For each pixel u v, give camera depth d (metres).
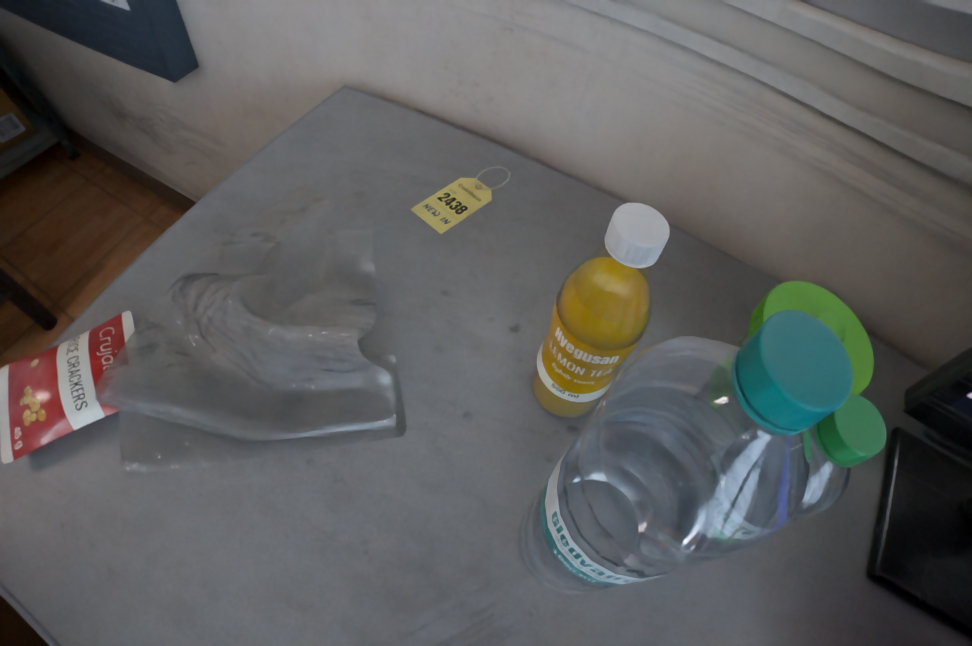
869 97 0.379
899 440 0.440
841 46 0.358
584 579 0.278
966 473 0.424
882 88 0.368
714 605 0.370
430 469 0.419
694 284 0.539
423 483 0.412
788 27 0.372
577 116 0.590
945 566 0.376
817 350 0.132
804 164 0.473
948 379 0.270
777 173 0.500
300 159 0.600
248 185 0.573
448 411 0.446
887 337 0.557
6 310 1.293
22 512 0.363
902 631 0.359
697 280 0.542
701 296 0.531
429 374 0.463
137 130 1.286
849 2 0.359
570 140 0.623
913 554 0.380
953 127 0.358
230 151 1.092
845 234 0.500
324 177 0.585
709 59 0.451
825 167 0.461
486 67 0.601
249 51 0.793
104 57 1.069
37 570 0.341
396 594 0.365
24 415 0.380
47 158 1.649
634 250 0.278
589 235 0.563
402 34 0.621
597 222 0.574
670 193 0.601
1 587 0.334
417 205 0.567
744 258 0.608
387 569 0.374
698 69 0.465
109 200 1.544
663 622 0.362
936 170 0.396
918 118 0.368
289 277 0.508
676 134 0.537
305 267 0.516
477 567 0.380
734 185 0.542
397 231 0.547
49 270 1.379
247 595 0.353
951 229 0.424
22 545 0.350
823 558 0.390
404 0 0.577
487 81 0.617
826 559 0.390
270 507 0.391
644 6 0.434
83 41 0.929
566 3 0.484
